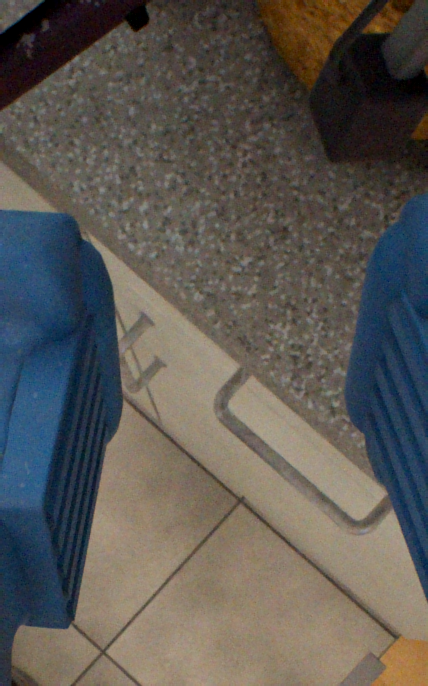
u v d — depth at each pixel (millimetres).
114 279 769
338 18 461
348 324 540
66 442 106
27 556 107
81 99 557
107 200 554
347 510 844
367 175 541
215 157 549
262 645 1443
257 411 777
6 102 214
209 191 549
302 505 1014
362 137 281
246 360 560
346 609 1432
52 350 111
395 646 1424
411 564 832
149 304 747
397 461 122
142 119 554
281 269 544
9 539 104
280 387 552
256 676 1442
